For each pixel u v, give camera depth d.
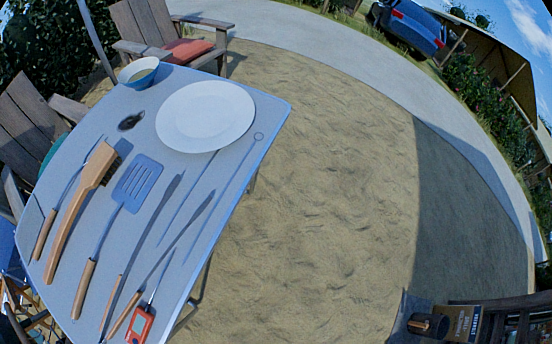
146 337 0.190
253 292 0.836
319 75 1.749
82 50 0.893
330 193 1.152
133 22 0.788
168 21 1.024
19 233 0.157
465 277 1.012
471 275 1.029
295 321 0.793
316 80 1.691
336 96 1.628
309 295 0.867
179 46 0.945
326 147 1.311
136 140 0.351
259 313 0.790
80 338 0.139
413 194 1.289
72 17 0.542
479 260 1.117
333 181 1.194
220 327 0.725
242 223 0.983
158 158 0.342
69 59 0.813
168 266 0.261
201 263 0.275
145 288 0.235
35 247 0.164
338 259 0.980
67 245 0.215
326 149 1.303
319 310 0.834
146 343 0.188
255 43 1.890
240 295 0.819
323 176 1.199
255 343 0.714
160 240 0.275
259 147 0.392
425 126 1.820
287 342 0.735
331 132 1.389
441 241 1.138
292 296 0.855
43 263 0.171
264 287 0.855
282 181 1.133
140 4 0.740
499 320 0.363
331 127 1.416
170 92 0.430
